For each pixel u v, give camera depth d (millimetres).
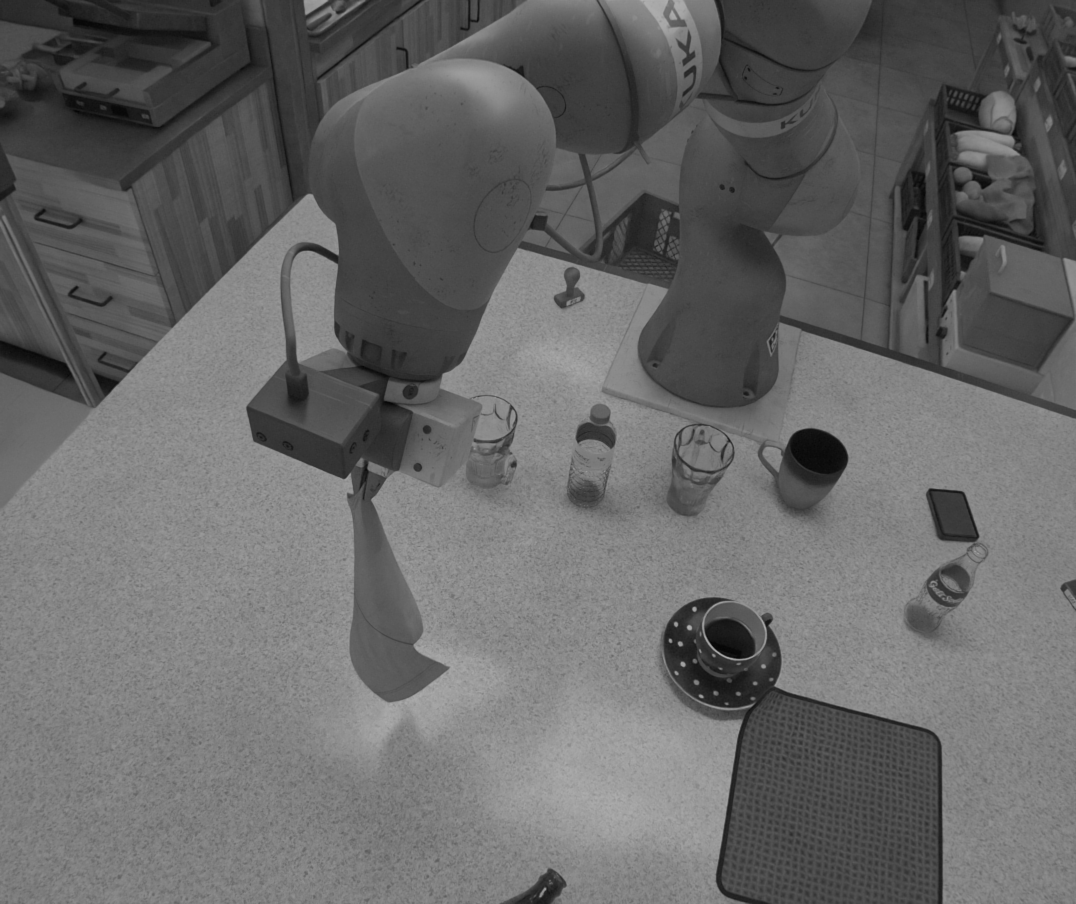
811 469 1158
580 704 944
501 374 1288
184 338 1298
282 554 1048
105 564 1016
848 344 1403
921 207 3188
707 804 875
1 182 1470
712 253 1115
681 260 1171
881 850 846
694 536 1111
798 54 662
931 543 1129
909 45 4618
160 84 1681
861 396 1315
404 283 489
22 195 1766
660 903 804
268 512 1089
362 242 485
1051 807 886
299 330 1326
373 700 929
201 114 1793
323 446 446
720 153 1002
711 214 1075
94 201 1696
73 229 1795
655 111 554
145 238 1746
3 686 896
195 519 1072
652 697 956
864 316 2817
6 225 1557
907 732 939
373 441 535
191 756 867
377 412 474
